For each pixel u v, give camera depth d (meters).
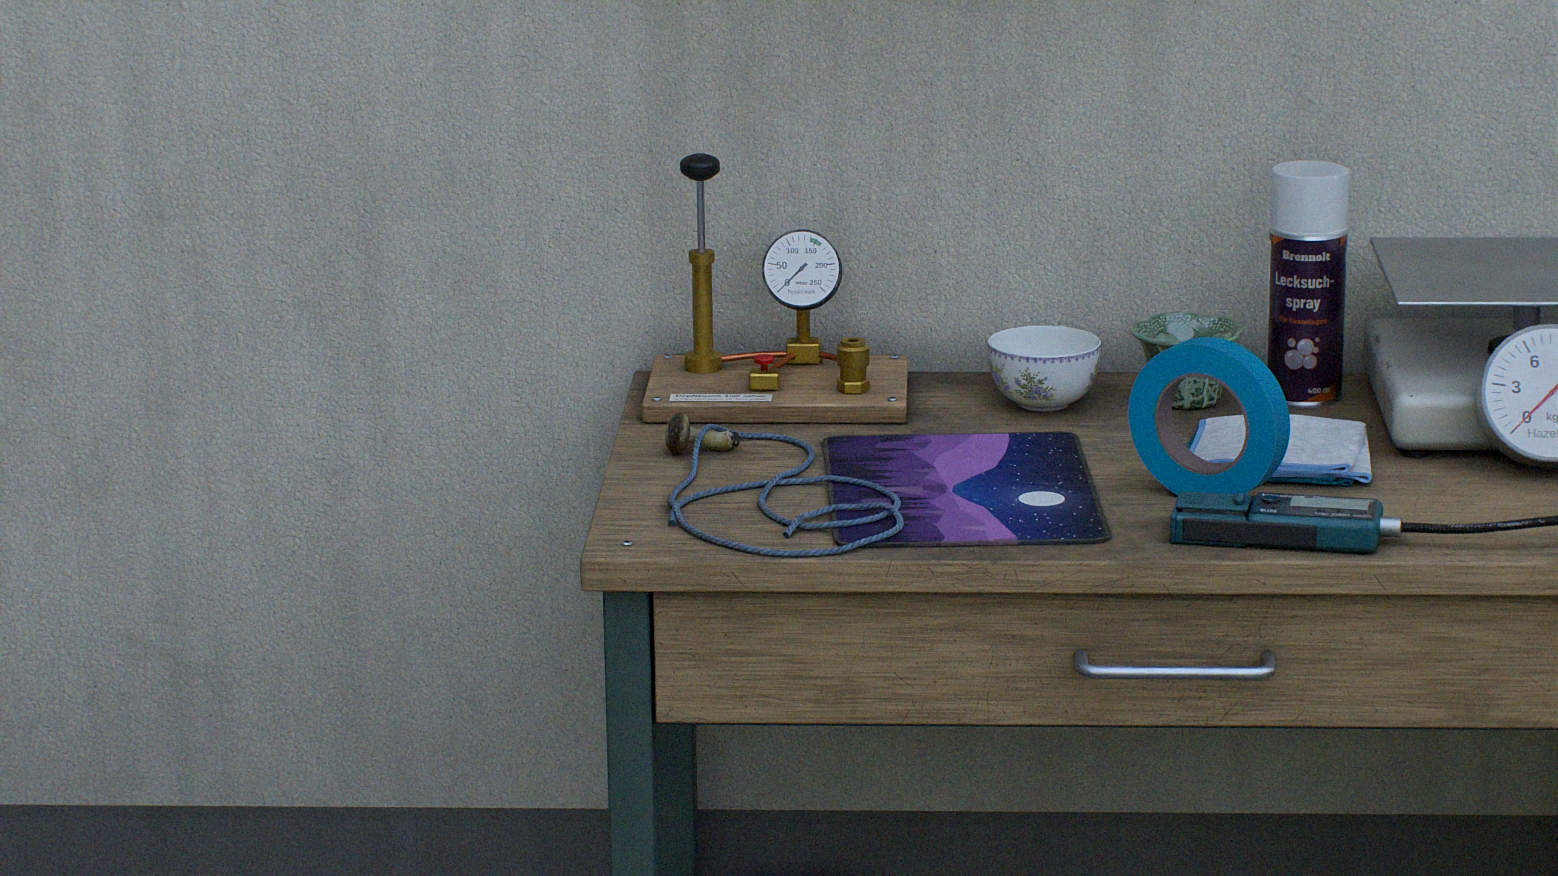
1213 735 3.404
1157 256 3.272
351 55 3.247
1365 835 3.427
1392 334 3.172
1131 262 3.274
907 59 3.228
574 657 3.407
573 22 3.231
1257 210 3.256
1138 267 3.276
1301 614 2.821
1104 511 2.908
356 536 3.380
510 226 3.287
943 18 3.216
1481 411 2.980
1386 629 2.822
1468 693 2.835
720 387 3.175
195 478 3.370
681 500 2.928
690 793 3.355
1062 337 3.206
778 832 3.450
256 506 3.375
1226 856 3.439
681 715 2.866
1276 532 2.810
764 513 2.912
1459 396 3.008
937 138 3.248
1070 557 2.806
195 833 3.474
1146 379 2.924
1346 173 3.122
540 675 3.413
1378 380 3.117
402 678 3.420
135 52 3.254
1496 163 3.235
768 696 2.859
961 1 3.211
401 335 3.321
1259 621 2.824
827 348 3.309
